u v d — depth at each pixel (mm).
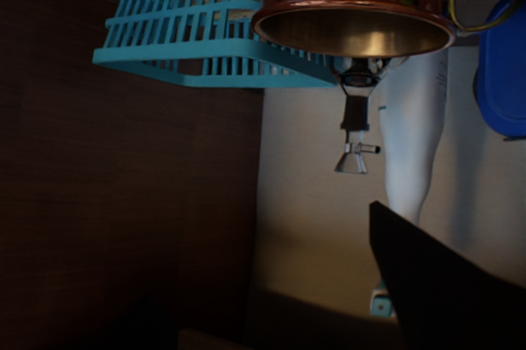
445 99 420
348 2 179
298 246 759
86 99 529
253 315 819
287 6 192
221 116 741
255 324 815
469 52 610
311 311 736
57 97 496
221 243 732
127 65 506
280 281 781
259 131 831
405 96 392
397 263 54
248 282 795
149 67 528
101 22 550
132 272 572
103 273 533
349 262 694
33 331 444
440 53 406
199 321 679
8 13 449
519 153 547
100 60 457
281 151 802
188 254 665
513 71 347
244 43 353
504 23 360
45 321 458
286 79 482
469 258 569
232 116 765
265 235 806
